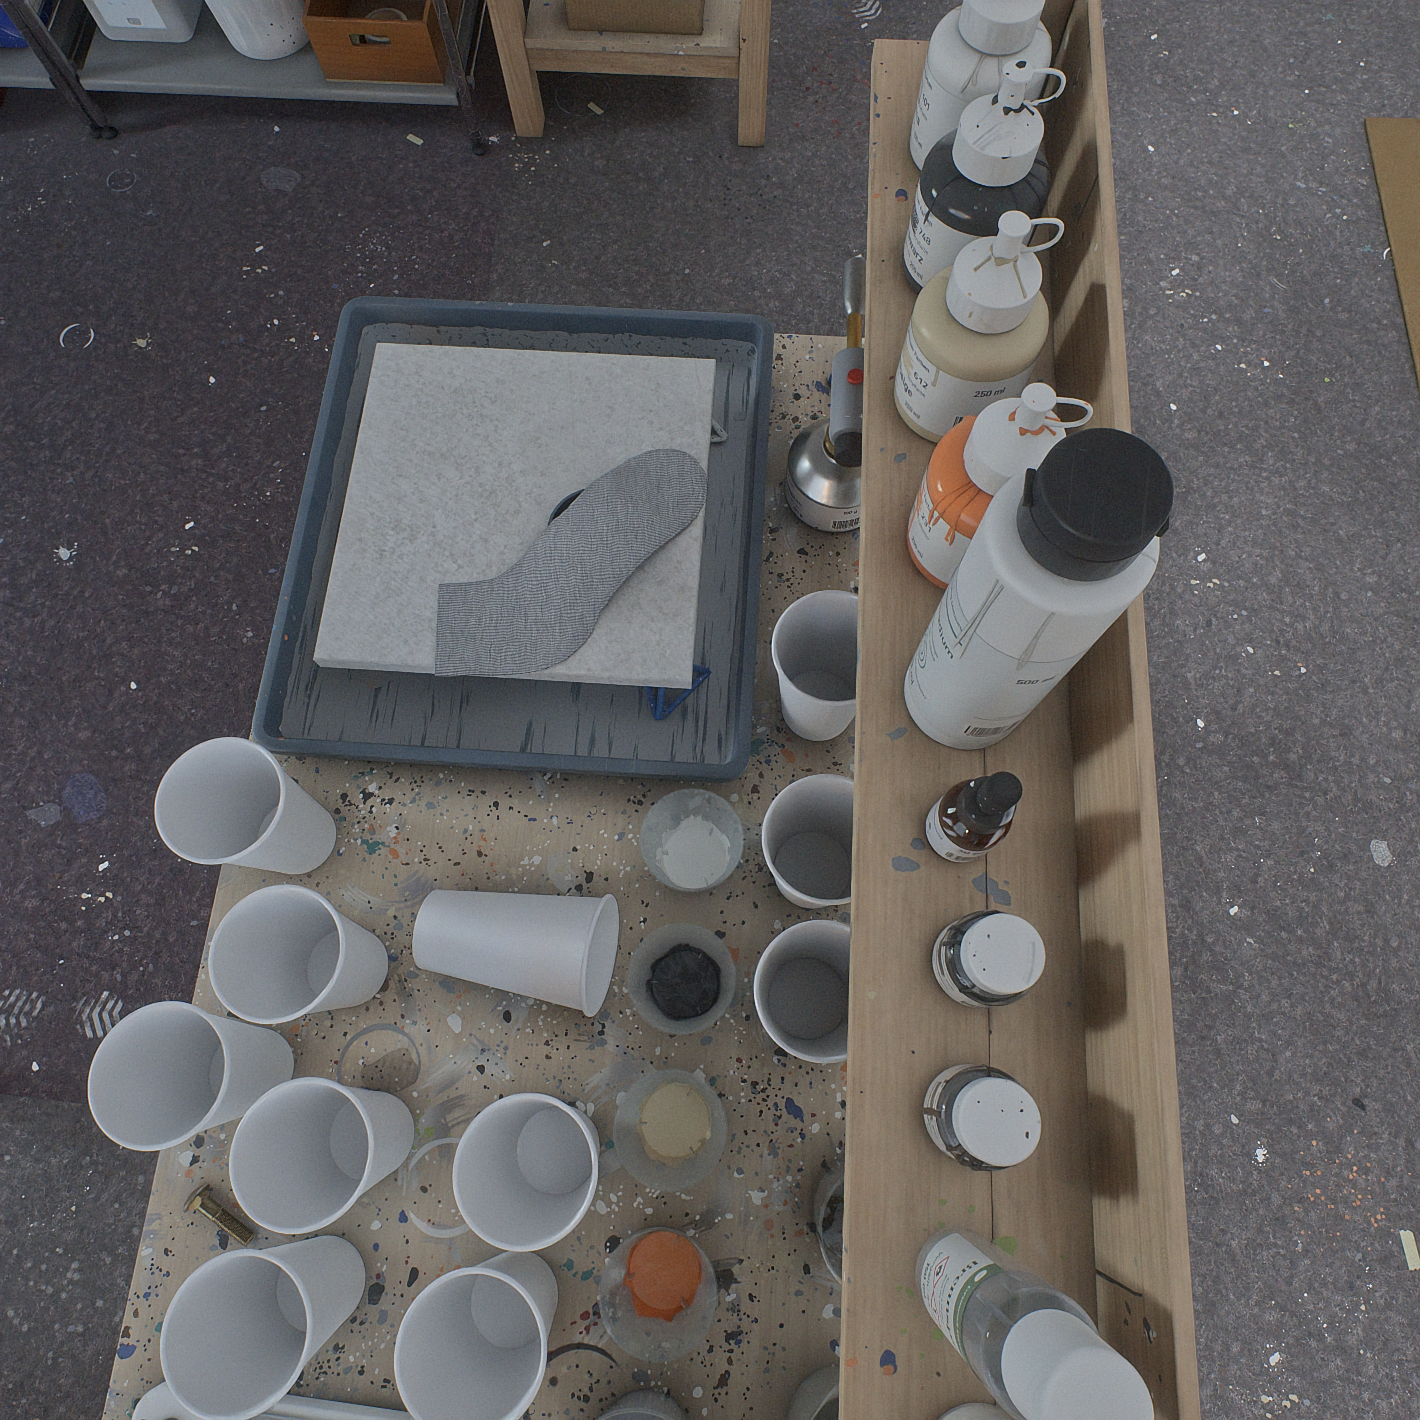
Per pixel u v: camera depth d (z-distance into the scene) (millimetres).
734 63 1963
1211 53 2202
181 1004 650
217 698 1766
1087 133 554
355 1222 735
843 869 801
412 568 815
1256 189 2086
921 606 543
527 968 719
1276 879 1650
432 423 857
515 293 2026
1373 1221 1493
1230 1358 1442
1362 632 1781
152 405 1953
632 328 929
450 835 822
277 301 2025
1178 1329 367
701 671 846
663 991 782
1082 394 536
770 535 903
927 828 494
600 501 808
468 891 768
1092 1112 459
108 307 2025
